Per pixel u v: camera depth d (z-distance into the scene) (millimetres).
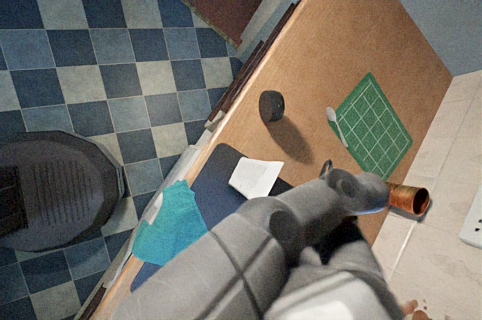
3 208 752
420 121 663
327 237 92
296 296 52
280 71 484
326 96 533
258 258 54
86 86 1107
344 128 554
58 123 1074
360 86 566
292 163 508
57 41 1057
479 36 576
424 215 551
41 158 853
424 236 525
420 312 455
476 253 437
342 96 550
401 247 552
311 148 525
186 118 1290
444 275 457
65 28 1065
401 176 645
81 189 905
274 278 53
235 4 1361
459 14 558
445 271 459
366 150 586
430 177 591
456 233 480
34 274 1071
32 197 849
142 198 1227
